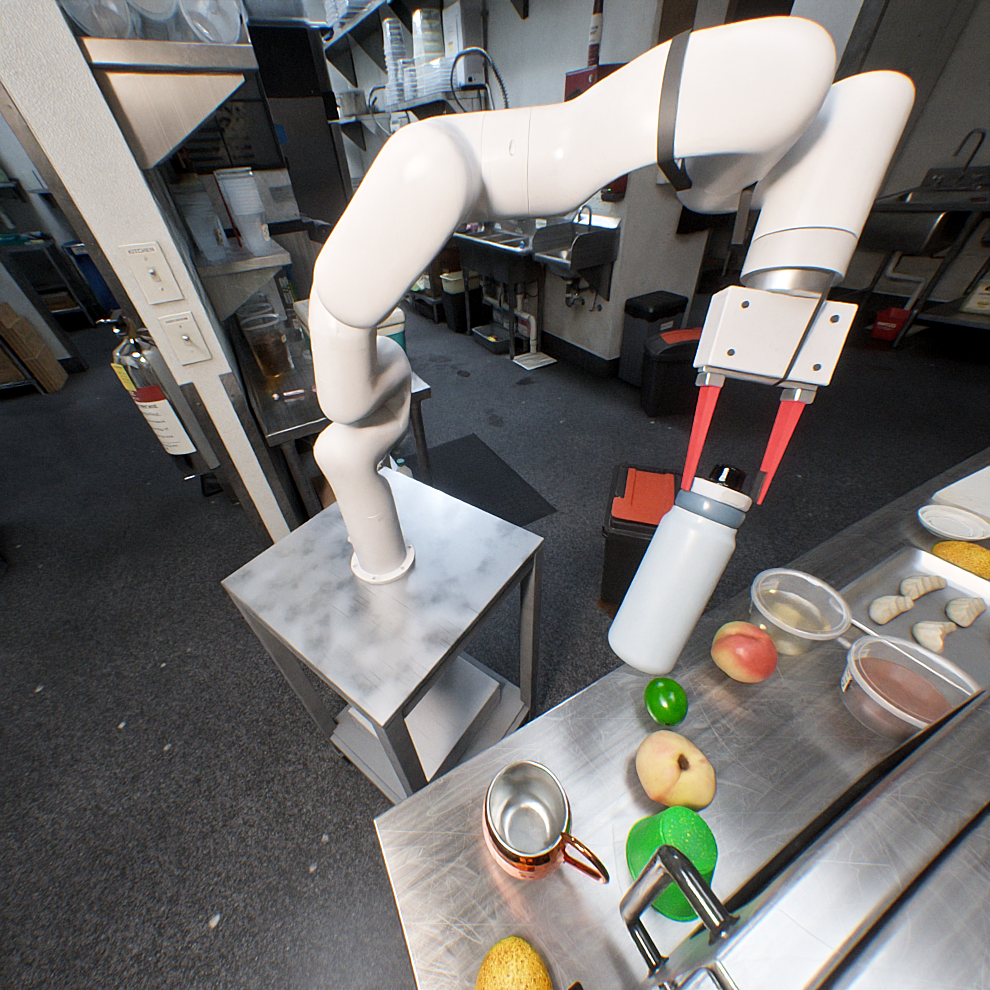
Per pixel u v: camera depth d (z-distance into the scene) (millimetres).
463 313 4339
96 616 1963
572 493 2375
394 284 415
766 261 373
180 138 922
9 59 747
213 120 1869
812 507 2158
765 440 2622
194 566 2158
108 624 1923
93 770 1469
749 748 570
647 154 335
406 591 812
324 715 1224
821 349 386
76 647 1845
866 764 551
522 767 522
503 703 1311
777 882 266
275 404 1453
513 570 832
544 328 3878
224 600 1977
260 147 1972
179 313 1004
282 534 1455
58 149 811
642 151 336
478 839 517
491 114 387
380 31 4575
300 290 2350
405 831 528
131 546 2306
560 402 3162
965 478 916
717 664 635
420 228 376
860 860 252
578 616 1779
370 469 688
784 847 435
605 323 3198
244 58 881
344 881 1194
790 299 380
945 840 258
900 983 221
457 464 2650
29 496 2734
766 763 556
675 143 325
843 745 567
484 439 2855
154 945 1144
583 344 3494
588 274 2906
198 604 1971
